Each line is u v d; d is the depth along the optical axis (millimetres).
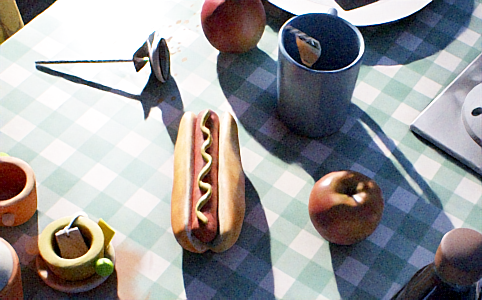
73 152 737
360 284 698
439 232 738
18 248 677
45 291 659
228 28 777
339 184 675
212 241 684
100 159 736
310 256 708
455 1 912
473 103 798
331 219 666
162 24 838
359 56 712
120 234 697
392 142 789
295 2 853
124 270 678
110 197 716
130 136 755
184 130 715
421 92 830
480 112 795
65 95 772
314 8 852
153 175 734
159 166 740
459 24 892
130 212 710
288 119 767
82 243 656
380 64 844
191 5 857
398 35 871
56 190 713
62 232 648
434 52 864
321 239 719
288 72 713
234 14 772
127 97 779
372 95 819
